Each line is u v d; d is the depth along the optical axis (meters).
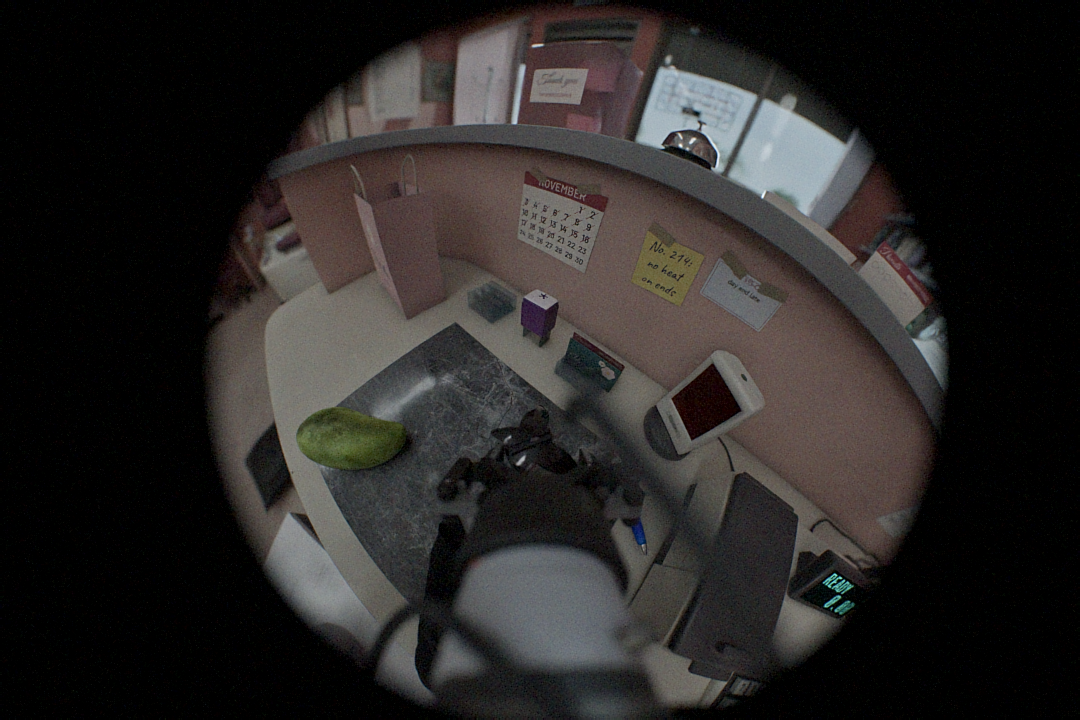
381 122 1.190
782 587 0.117
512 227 0.352
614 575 0.067
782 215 0.122
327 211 0.236
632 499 0.131
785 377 0.228
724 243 0.195
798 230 0.120
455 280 0.429
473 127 0.212
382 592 0.125
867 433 0.168
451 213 0.391
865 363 0.146
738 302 0.222
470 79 1.268
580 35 0.740
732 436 0.337
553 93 0.178
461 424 0.263
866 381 0.151
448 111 1.633
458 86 1.352
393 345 0.304
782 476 0.305
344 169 0.212
